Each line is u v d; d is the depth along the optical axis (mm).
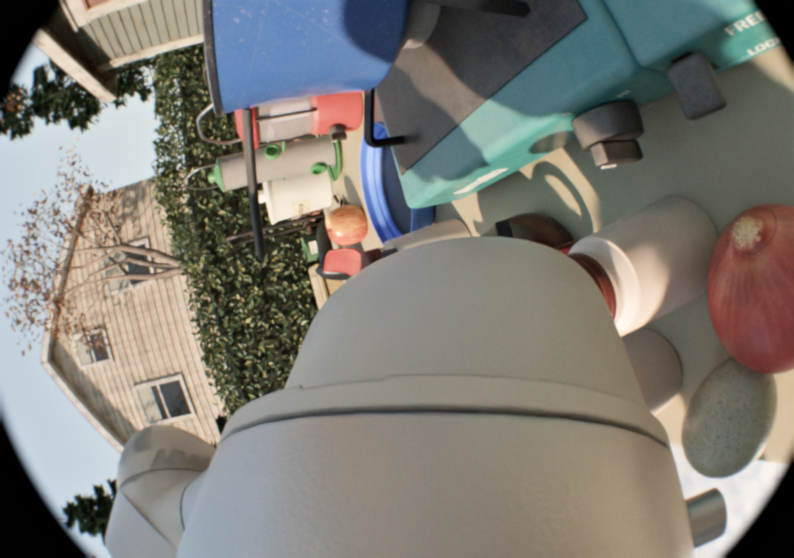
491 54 185
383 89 325
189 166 2755
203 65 2753
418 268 74
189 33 2451
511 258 72
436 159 277
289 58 177
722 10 70
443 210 446
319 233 970
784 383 120
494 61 185
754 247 90
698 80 97
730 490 289
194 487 121
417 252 81
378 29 181
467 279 68
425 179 301
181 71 2677
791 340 79
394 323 63
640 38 106
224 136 2866
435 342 56
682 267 145
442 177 277
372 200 600
